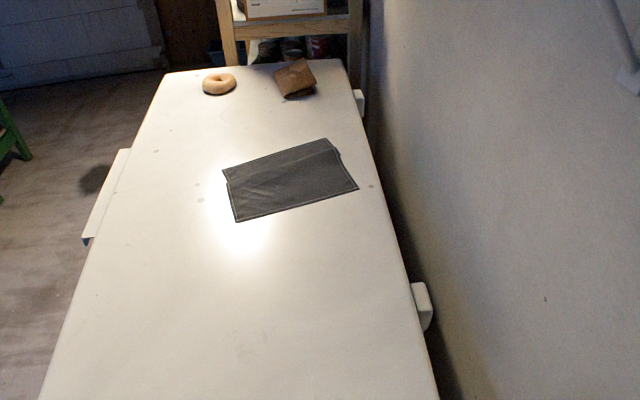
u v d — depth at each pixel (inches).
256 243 24.51
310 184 28.16
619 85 10.25
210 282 22.51
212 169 29.91
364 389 17.76
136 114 102.80
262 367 18.75
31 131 100.63
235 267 23.24
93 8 107.25
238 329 20.30
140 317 20.89
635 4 9.34
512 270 17.78
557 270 14.15
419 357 18.75
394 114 38.30
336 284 22.13
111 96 111.65
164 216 26.50
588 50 11.33
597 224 11.76
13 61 114.70
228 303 21.47
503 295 18.78
